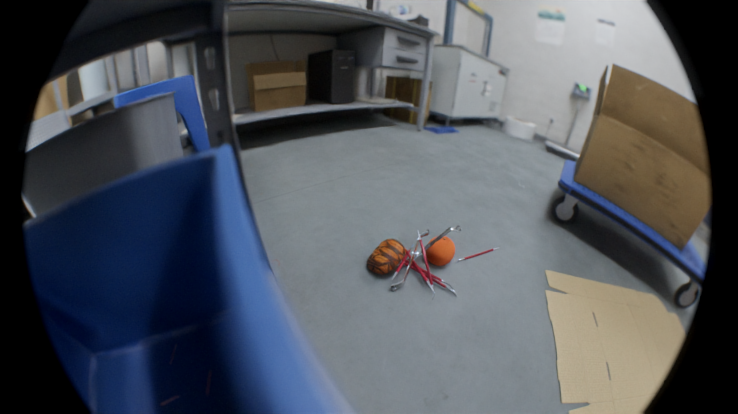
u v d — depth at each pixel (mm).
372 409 257
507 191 911
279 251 541
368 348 351
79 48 61
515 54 1990
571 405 197
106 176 170
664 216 334
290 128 1575
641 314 298
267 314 62
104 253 129
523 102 2174
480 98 1935
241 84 1324
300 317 394
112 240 134
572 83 1577
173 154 348
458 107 1777
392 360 333
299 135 1412
